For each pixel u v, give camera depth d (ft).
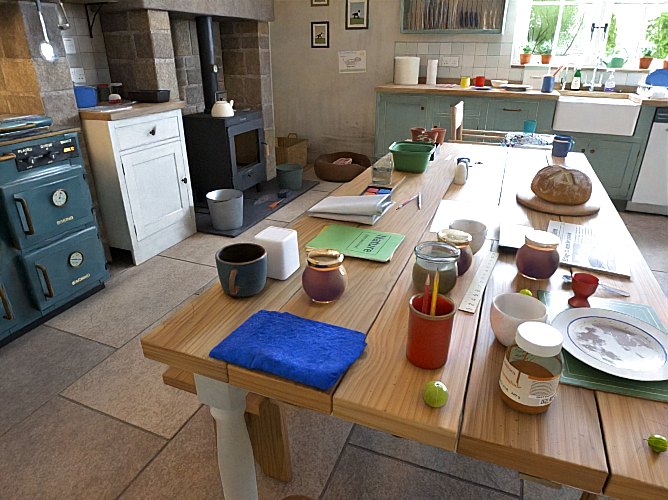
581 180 4.301
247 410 3.377
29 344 6.345
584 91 12.131
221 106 10.904
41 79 6.866
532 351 1.824
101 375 5.751
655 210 11.489
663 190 11.008
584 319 2.523
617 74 11.968
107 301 7.472
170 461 4.543
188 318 2.631
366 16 13.805
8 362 5.964
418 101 12.452
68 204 6.615
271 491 4.241
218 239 9.938
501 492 4.232
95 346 6.325
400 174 5.689
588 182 4.332
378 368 2.223
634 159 10.990
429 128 12.637
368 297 2.865
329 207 4.099
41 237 6.303
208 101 11.420
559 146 6.657
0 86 7.177
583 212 4.254
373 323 2.631
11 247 6.051
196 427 4.969
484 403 1.999
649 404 1.975
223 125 10.780
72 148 6.677
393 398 2.030
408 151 6.111
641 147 10.826
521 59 12.901
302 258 3.394
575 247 3.539
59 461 4.510
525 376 1.854
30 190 6.019
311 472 4.441
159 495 4.182
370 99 14.895
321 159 14.753
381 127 13.154
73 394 5.419
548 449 1.759
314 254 2.780
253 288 2.789
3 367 5.865
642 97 10.805
